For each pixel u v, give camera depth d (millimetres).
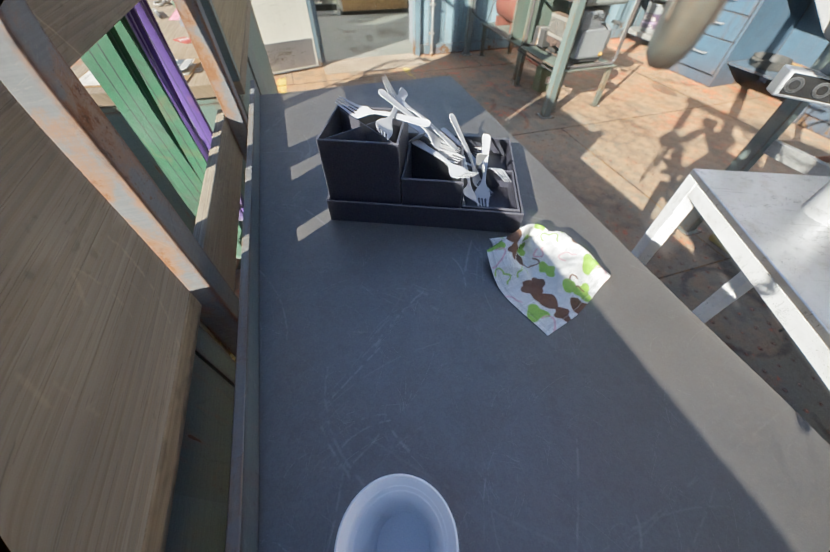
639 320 449
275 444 341
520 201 549
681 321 449
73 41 393
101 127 325
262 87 1552
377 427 354
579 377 394
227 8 1115
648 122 2677
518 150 744
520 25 3061
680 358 412
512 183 591
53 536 193
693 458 339
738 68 3123
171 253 422
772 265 586
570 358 410
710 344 426
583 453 340
